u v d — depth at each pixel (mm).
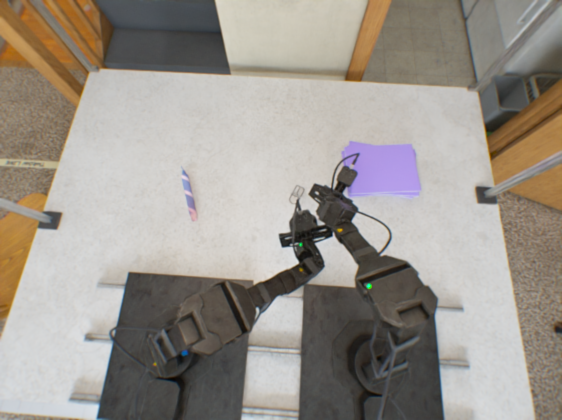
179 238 917
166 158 1005
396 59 2172
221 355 789
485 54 1990
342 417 743
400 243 909
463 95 1082
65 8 2349
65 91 1454
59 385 790
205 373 767
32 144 1960
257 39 1038
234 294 508
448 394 780
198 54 1701
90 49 1579
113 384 768
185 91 1092
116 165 997
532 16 1564
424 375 772
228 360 785
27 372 800
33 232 1309
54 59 1318
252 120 1051
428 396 756
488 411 768
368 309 824
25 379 795
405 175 931
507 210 1802
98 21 1634
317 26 975
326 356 787
